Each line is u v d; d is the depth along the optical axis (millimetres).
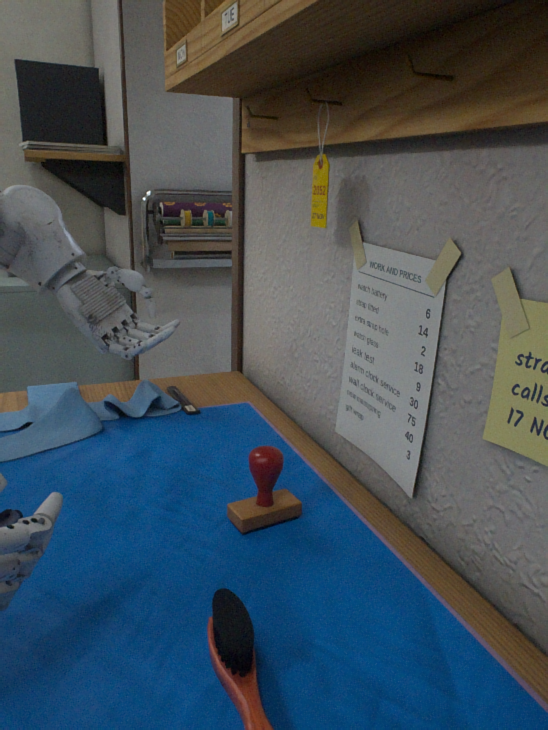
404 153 505
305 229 700
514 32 359
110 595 431
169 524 520
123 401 806
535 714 345
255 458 502
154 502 555
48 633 394
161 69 1786
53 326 1922
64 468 615
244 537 504
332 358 663
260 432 716
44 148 1823
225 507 550
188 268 1992
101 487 579
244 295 927
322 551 489
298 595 436
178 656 378
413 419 520
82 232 2583
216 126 1893
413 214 500
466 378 455
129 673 364
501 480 430
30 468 613
